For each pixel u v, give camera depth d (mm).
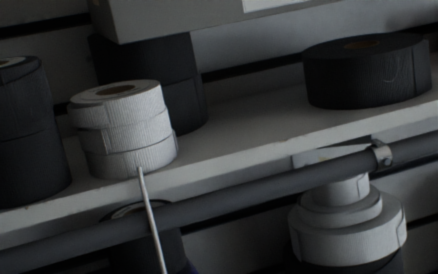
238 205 690
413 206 1067
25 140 613
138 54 731
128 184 650
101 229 646
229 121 800
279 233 990
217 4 688
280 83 930
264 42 906
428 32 996
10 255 621
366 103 763
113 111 634
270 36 907
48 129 633
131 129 646
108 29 695
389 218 875
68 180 660
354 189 877
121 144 648
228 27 883
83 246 640
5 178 614
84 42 822
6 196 619
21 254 623
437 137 762
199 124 789
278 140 701
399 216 889
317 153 975
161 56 740
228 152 687
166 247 815
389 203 919
